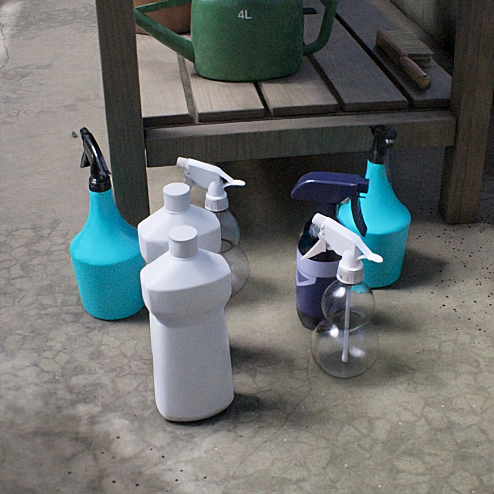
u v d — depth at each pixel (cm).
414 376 102.7
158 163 122.2
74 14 254.2
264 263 126.2
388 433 94.1
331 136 123.9
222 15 128.0
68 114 180.0
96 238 108.5
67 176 153.3
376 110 127.8
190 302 85.9
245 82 134.5
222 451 92.3
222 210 111.4
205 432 95.1
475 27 115.8
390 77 138.9
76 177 152.7
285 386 101.9
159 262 86.4
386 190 114.0
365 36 156.6
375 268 117.3
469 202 133.1
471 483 86.4
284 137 122.9
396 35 148.3
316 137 123.6
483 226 134.7
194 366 91.1
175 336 88.7
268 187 147.6
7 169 156.8
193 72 139.3
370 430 94.6
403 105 127.8
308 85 132.9
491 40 117.3
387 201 114.2
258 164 155.7
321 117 125.8
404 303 116.5
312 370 104.4
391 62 143.0
